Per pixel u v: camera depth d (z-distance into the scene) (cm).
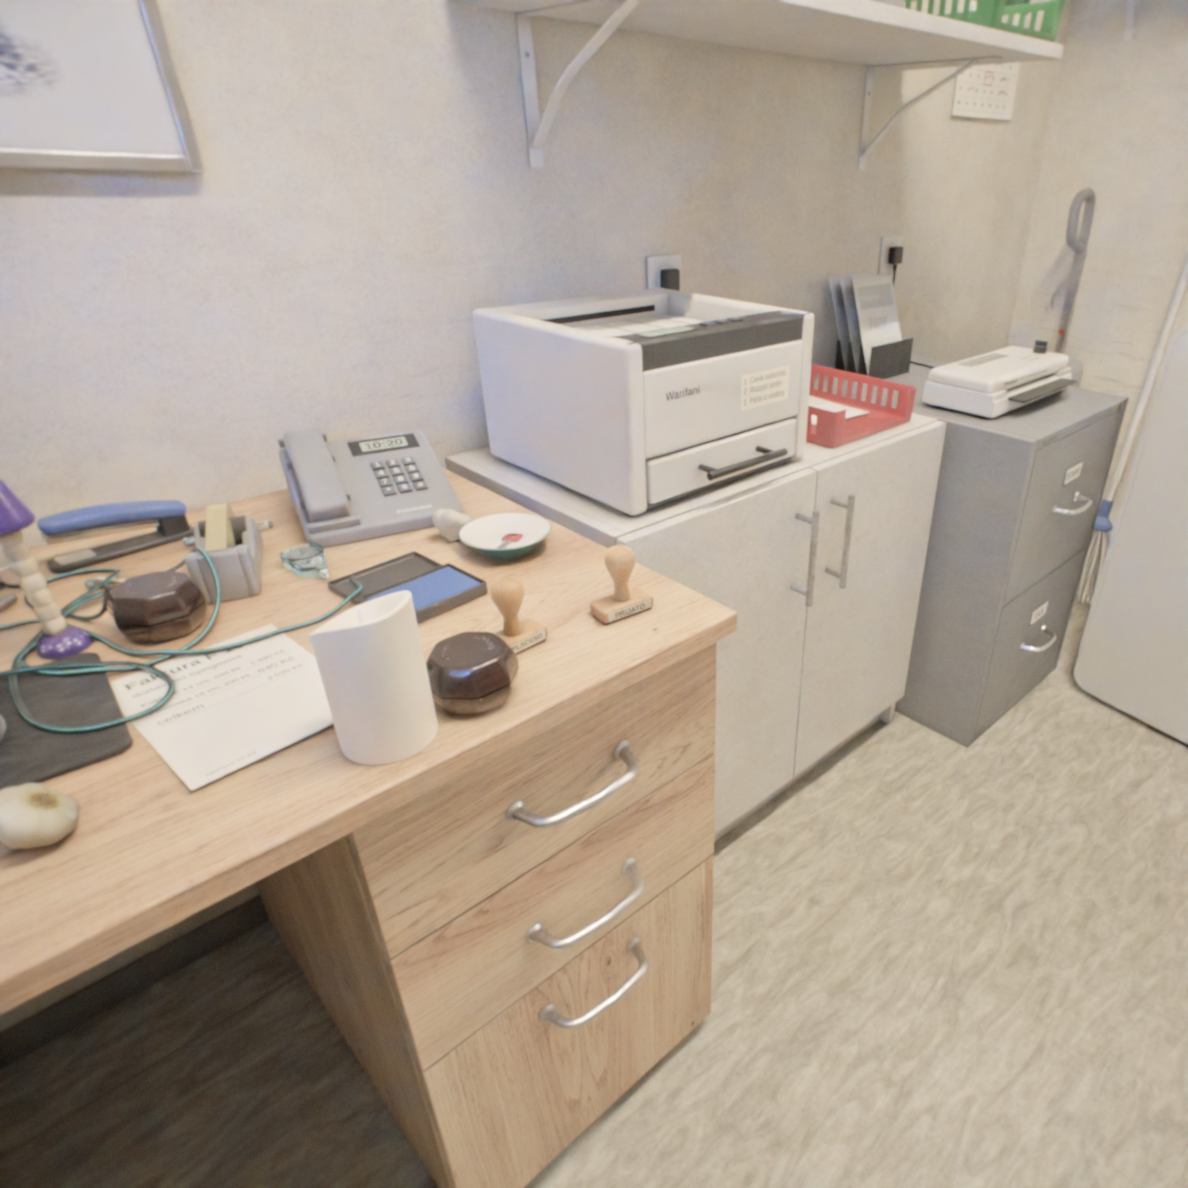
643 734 83.7
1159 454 166.5
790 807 163.3
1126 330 231.2
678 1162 105.1
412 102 108.1
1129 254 223.9
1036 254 241.3
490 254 123.3
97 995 121.0
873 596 155.5
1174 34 200.9
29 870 53.1
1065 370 172.9
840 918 139.4
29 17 80.5
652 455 105.1
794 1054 118.0
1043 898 143.7
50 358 91.3
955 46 137.7
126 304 94.3
